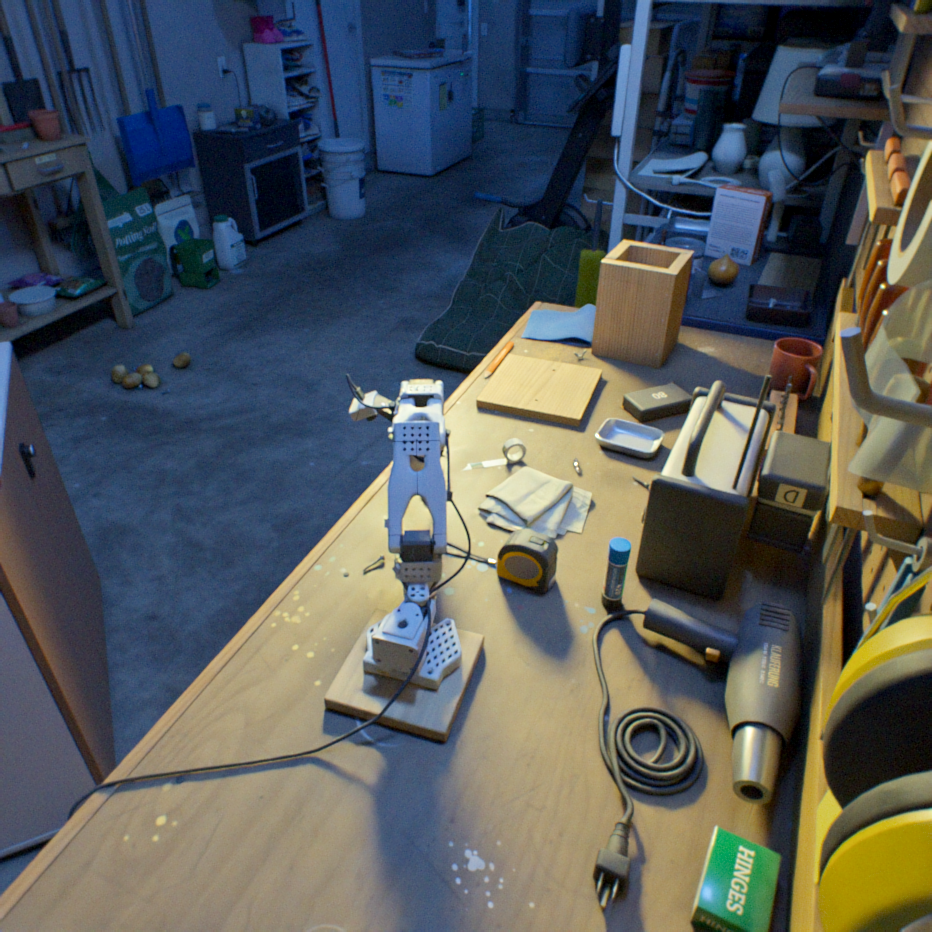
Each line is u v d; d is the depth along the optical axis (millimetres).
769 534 918
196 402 3122
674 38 3562
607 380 1383
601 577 947
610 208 4122
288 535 2417
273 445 2855
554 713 777
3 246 3555
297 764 726
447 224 5185
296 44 4742
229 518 2487
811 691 741
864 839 199
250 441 2877
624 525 1033
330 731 757
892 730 232
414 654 744
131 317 3712
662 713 766
